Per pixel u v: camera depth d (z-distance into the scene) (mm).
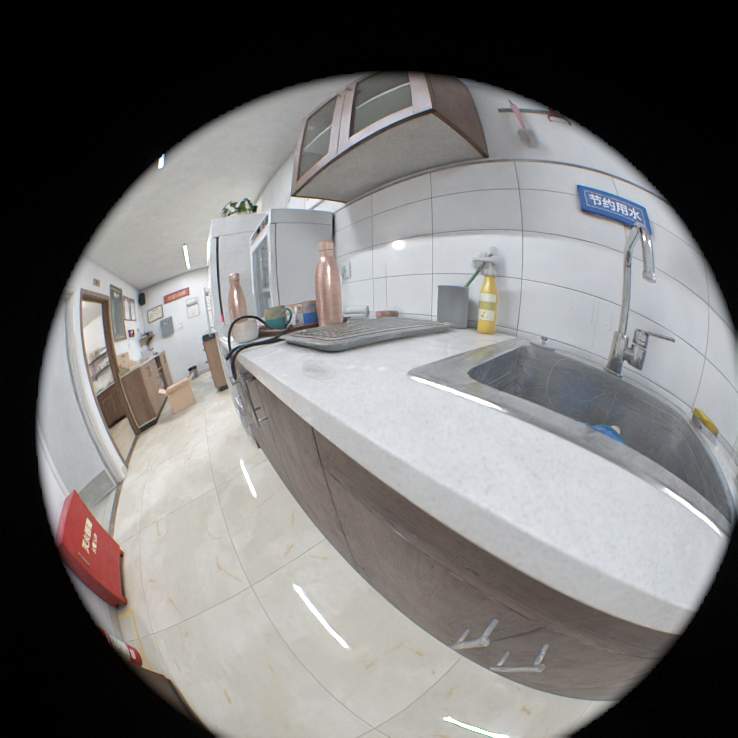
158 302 2204
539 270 385
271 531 939
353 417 150
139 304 1752
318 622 592
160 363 2481
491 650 240
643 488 74
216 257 776
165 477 1136
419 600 341
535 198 260
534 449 117
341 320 546
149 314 2138
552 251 330
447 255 540
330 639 536
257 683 283
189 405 2287
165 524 799
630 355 254
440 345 348
